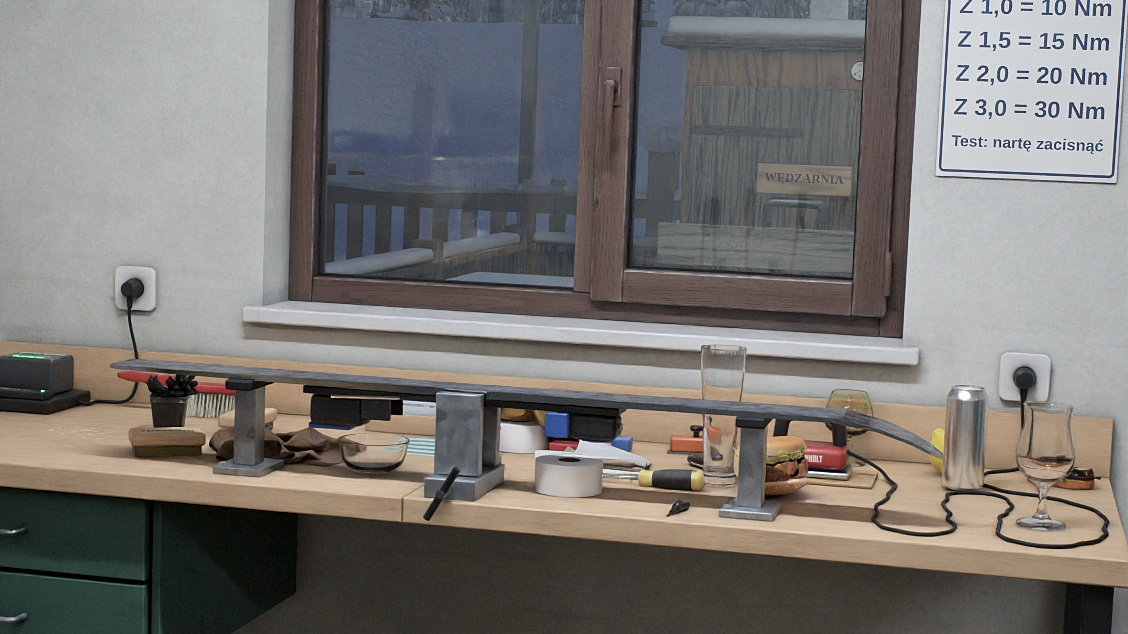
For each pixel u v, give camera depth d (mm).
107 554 2909
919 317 3200
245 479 2838
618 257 3423
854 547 2595
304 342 3476
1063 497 2937
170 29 3484
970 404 2920
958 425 2929
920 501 2862
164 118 3503
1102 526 2724
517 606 3422
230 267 3498
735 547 2635
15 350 3595
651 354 3319
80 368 3565
